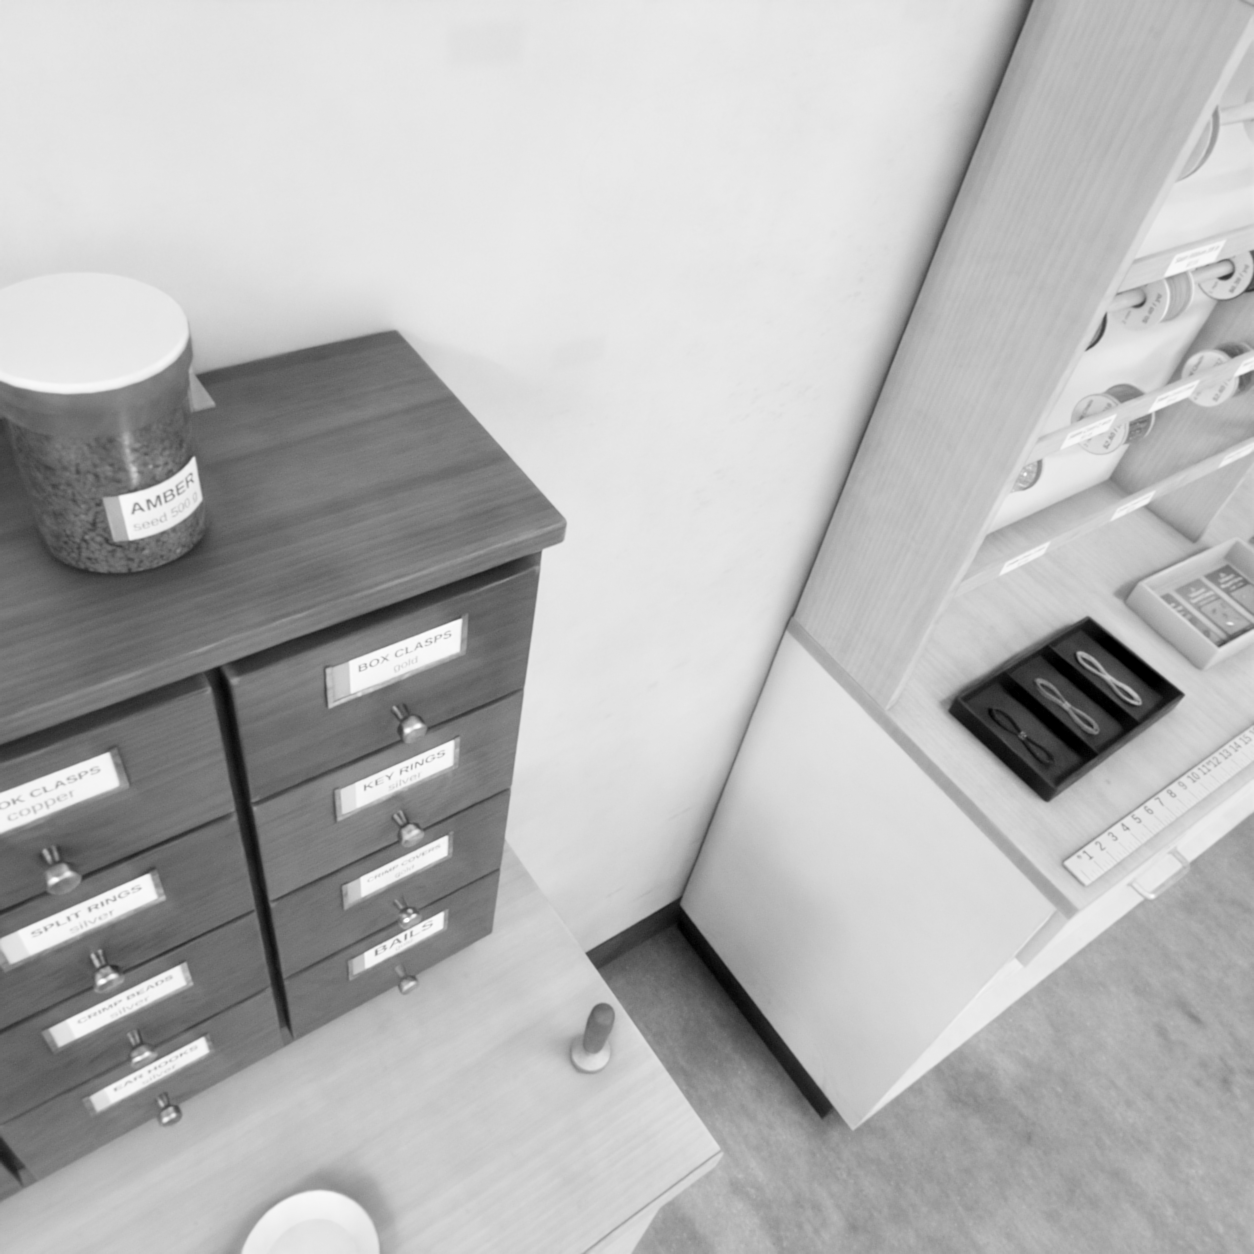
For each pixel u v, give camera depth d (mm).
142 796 611
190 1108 971
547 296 850
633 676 1366
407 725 682
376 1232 930
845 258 1038
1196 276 1258
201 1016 823
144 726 574
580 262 846
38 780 555
